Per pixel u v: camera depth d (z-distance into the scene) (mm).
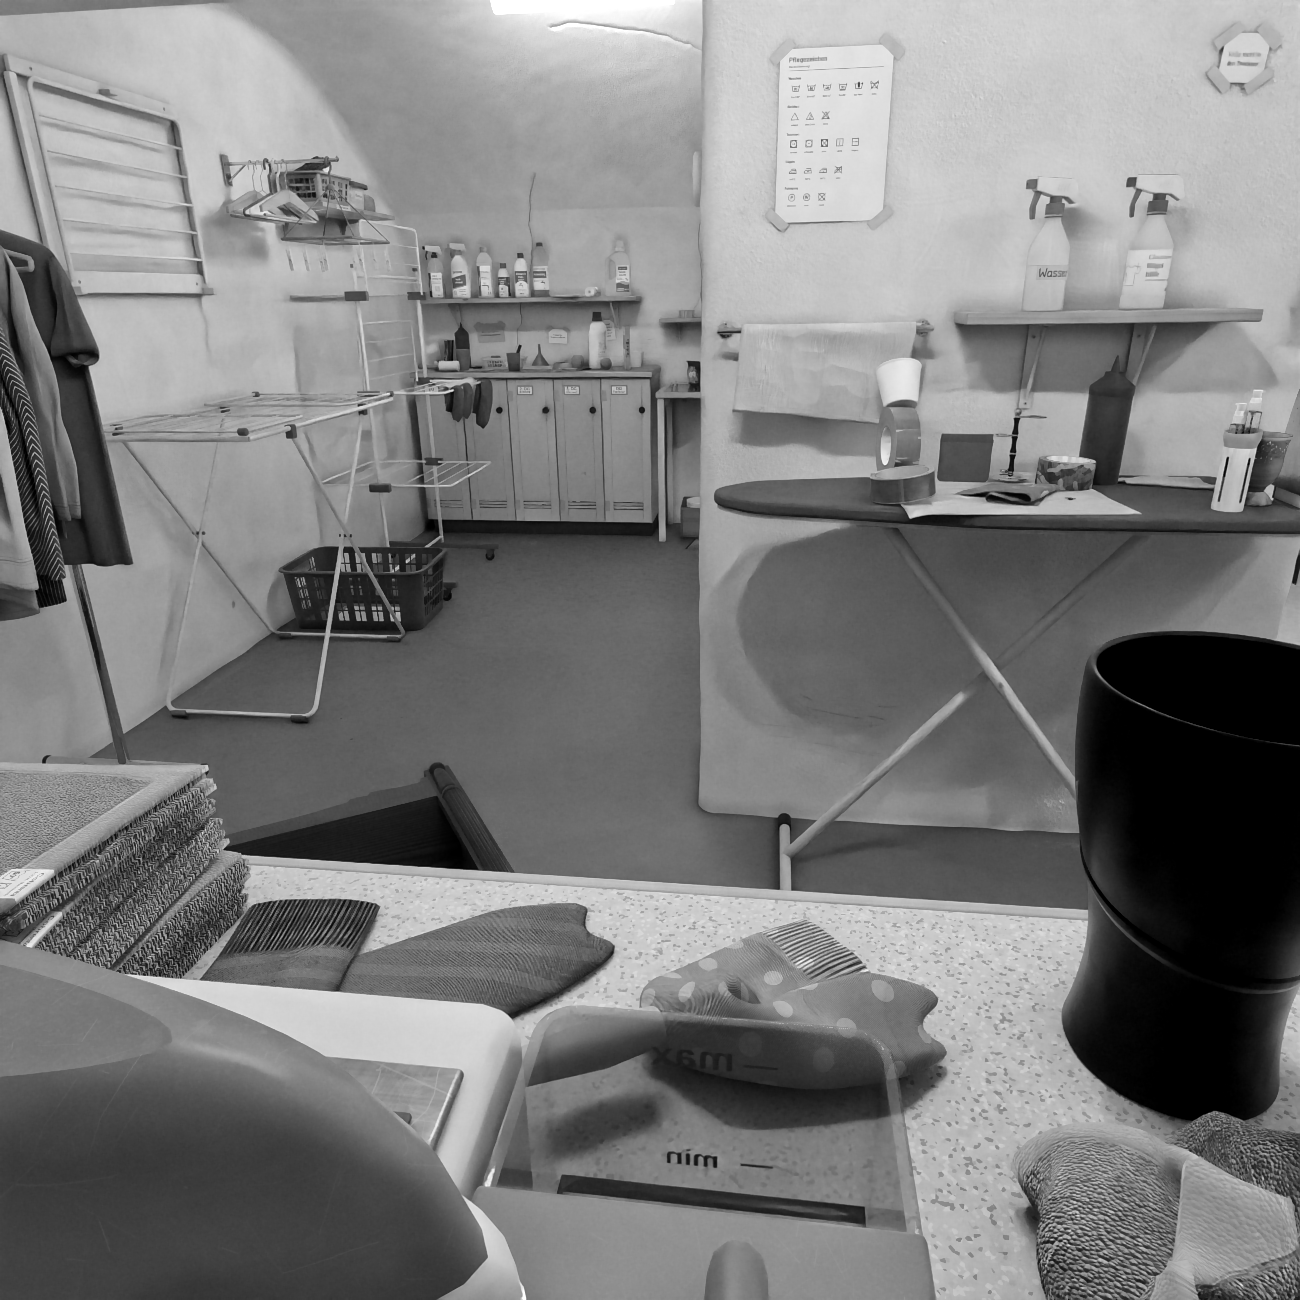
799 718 2217
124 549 2047
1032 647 2082
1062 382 1870
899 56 1699
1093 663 412
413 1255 185
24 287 1854
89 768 551
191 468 3121
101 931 463
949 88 1713
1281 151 1681
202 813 555
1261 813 346
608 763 2594
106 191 2630
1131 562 1984
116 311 2741
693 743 2702
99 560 2044
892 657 2127
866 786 2015
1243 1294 290
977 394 1898
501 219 4635
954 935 544
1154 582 1993
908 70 1709
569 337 5015
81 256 2597
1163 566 1978
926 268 1824
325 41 3511
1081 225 1763
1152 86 1669
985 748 2183
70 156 2543
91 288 2604
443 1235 189
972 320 1719
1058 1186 339
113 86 2698
